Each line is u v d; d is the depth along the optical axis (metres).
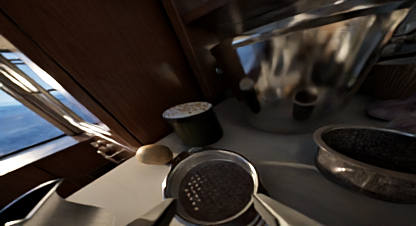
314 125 0.178
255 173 0.121
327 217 0.096
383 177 0.084
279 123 0.188
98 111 0.203
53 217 0.072
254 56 0.129
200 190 0.137
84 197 0.158
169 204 0.070
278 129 0.200
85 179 0.811
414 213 0.089
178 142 0.244
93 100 0.198
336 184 0.117
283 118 0.178
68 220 0.076
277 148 0.178
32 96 0.757
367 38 0.101
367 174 0.089
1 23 0.134
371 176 0.088
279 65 0.125
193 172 0.162
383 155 0.137
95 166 0.847
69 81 0.176
